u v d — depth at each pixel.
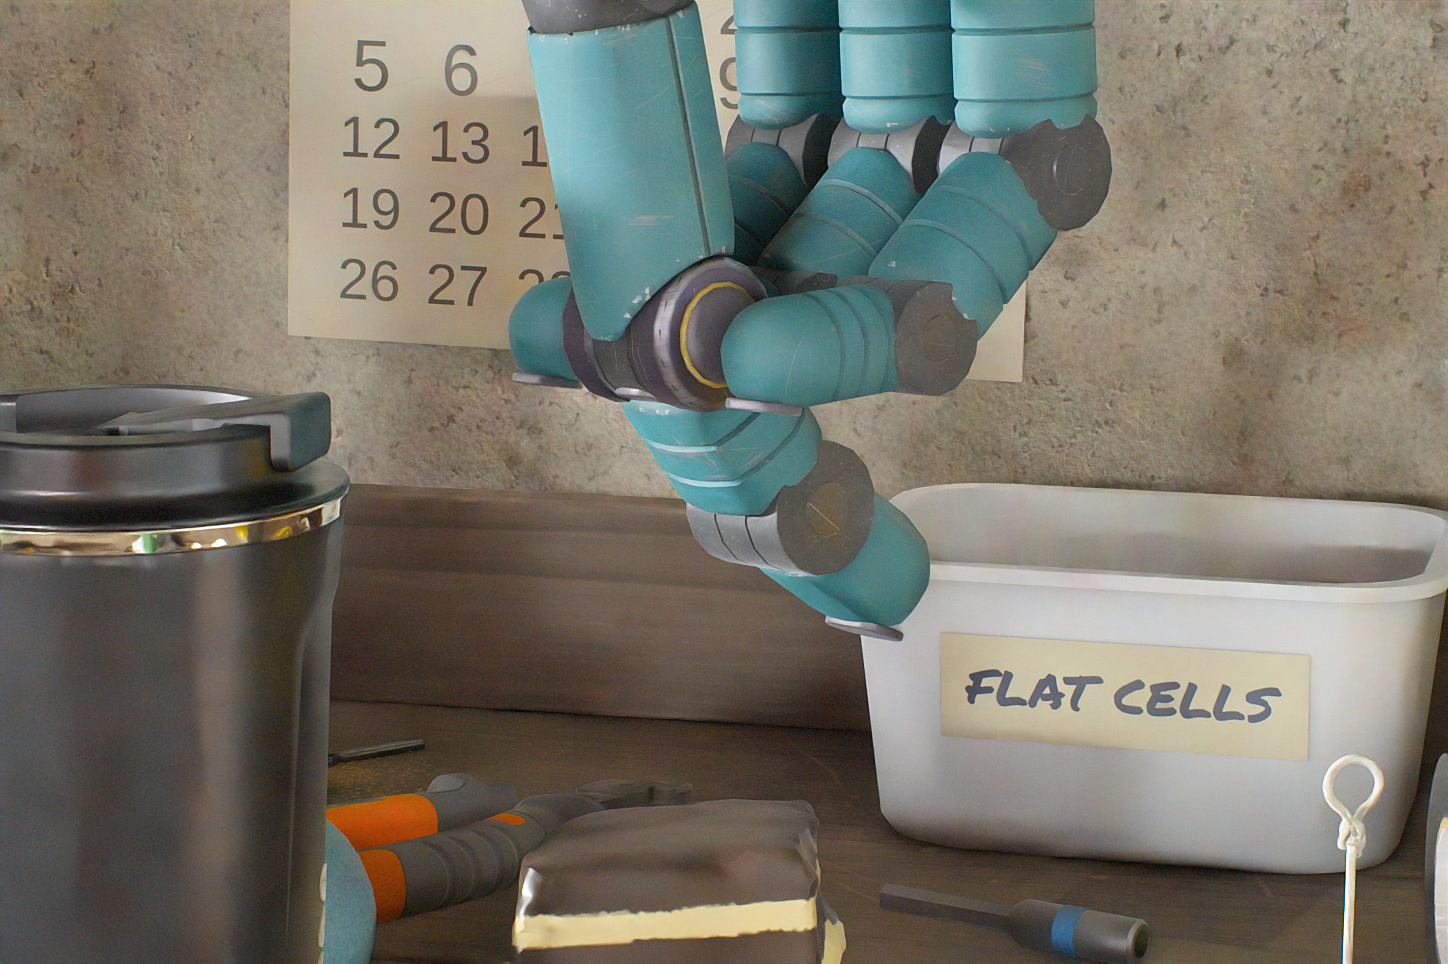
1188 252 1.136
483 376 1.195
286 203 1.200
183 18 1.197
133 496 0.683
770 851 0.823
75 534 0.676
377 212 1.189
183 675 0.687
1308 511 1.097
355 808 0.984
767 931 0.823
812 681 1.164
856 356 0.798
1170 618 0.994
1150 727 1.003
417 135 1.182
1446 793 0.869
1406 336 1.126
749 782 1.105
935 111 0.856
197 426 0.702
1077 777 1.013
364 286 1.195
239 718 0.696
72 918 0.694
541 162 1.174
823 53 0.880
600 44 0.790
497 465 1.199
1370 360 1.129
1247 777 1.000
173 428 0.703
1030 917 0.937
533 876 0.824
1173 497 1.107
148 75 1.203
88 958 0.696
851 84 0.861
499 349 1.192
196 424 0.702
